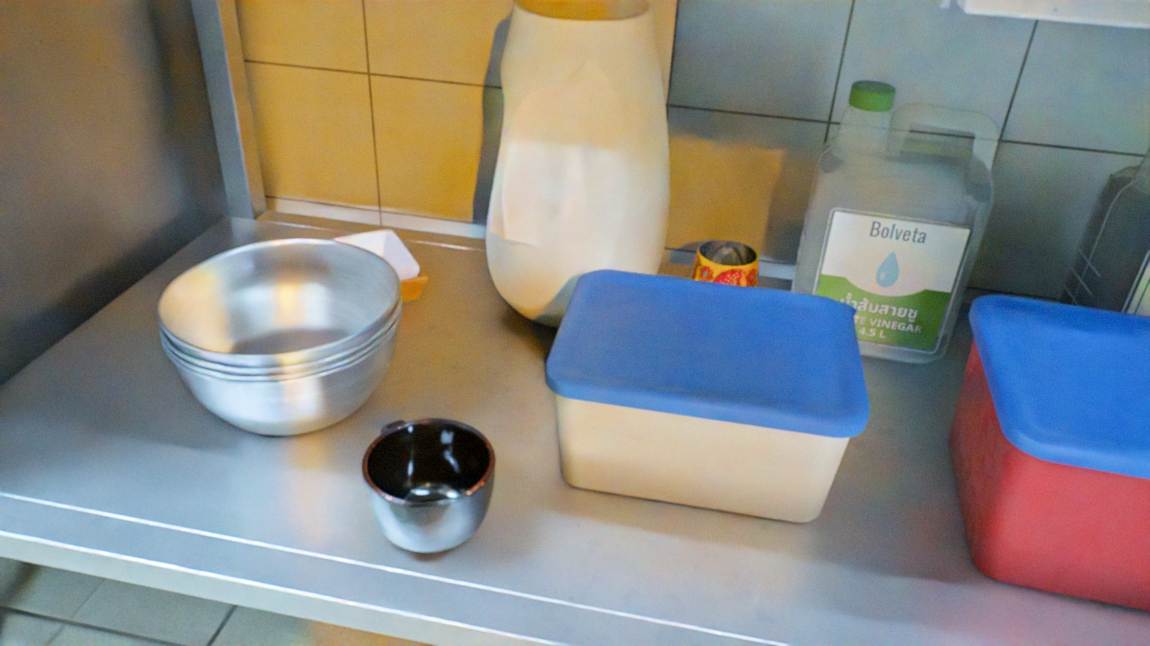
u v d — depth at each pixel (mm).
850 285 936
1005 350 719
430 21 1099
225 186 1196
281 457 795
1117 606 690
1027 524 665
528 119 871
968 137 1040
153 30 1063
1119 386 685
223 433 820
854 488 794
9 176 881
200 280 857
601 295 831
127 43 1022
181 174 1158
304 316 923
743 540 732
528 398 888
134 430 818
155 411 843
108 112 1007
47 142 923
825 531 746
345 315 918
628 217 901
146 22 1049
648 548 720
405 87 1151
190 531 714
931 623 667
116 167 1033
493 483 692
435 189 1219
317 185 1254
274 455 797
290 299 921
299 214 1234
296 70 1170
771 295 840
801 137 1080
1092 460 611
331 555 698
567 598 672
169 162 1130
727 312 814
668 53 1060
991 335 737
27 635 853
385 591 670
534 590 677
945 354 995
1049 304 788
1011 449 650
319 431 829
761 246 1165
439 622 649
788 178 1110
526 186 900
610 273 863
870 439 856
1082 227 1068
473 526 686
